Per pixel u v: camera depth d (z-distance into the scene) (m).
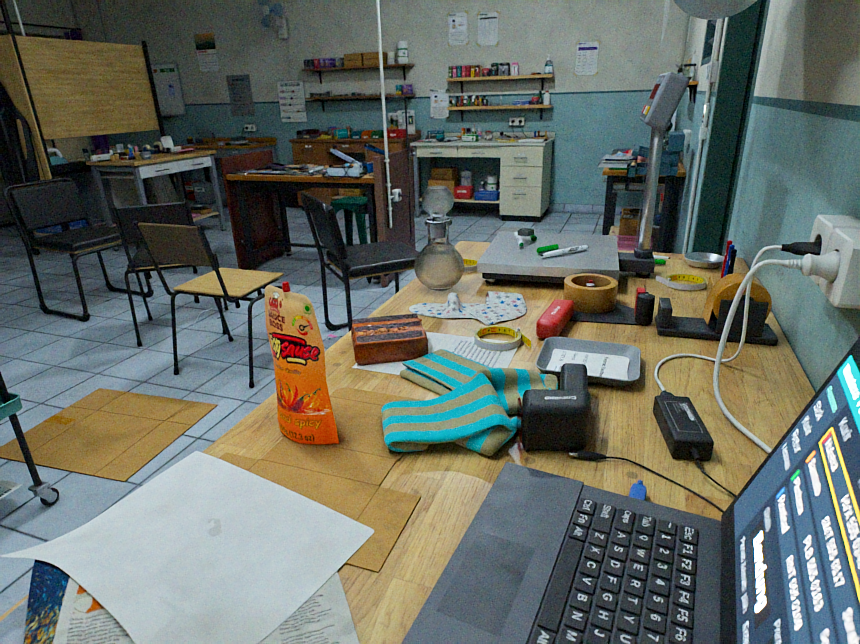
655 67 5.227
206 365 2.822
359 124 6.458
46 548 0.521
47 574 0.452
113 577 0.459
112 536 0.539
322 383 0.658
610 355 0.884
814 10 0.998
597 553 0.493
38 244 3.421
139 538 0.538
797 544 0.366
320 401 0.667
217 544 0.535
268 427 0.731
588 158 5.729
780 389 0.780
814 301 0.825
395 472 0.636
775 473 0.453
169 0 6.713
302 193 2.778
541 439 0.652
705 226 2.508
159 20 6.860
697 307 1.077
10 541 1.721
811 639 0.304
